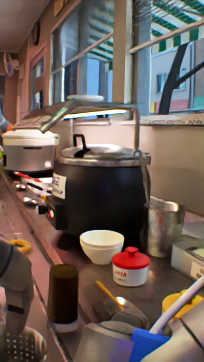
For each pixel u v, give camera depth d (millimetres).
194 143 1098
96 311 593
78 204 934
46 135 2311
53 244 951
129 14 1524
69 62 2495
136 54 1551
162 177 1302
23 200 1479
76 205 938
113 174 922
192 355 201
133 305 600
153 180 1369
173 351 207
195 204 1107
